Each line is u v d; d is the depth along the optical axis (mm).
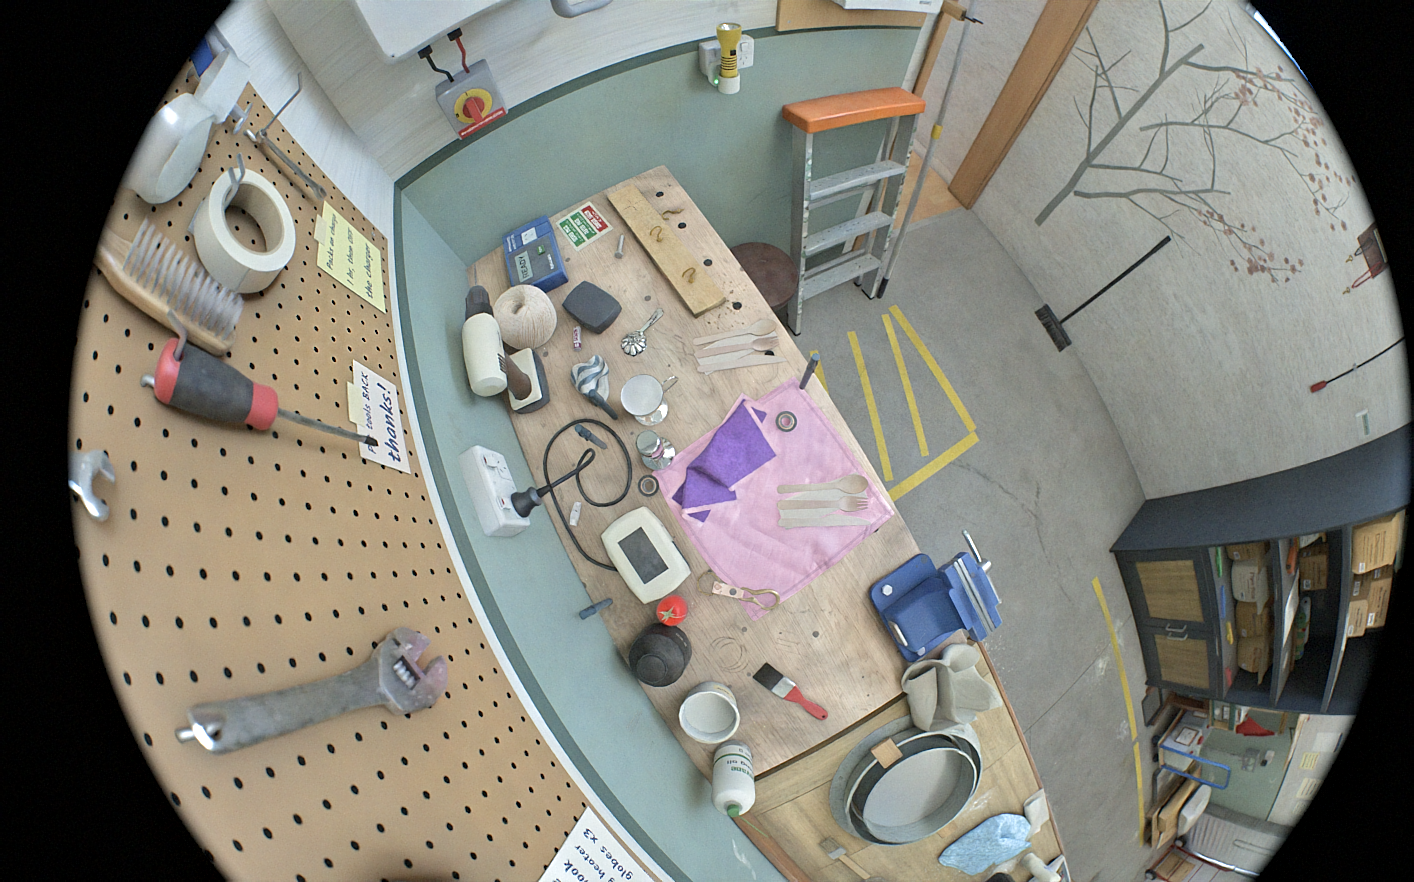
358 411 271
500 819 180
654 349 762
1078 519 1598
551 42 453
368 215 397
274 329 174
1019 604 1518
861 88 886
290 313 196
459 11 236
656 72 629
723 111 813
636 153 822
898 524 703
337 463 224
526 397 687
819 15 592
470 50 376
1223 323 834
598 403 637
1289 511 514
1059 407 1715
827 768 639
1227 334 831
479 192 672
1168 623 1191
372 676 153
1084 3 506
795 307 1576
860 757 642
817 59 741
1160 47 384
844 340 1750
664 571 635
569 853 205
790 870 531
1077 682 1421
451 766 179
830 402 746
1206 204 665
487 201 706
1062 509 1608
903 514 1600
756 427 723
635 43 539
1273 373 629
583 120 661
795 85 809
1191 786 918
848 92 889
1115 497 1622
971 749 622
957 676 670
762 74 741
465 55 342
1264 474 772
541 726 335
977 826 588
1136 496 1624
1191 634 1027
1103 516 1601
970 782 571
